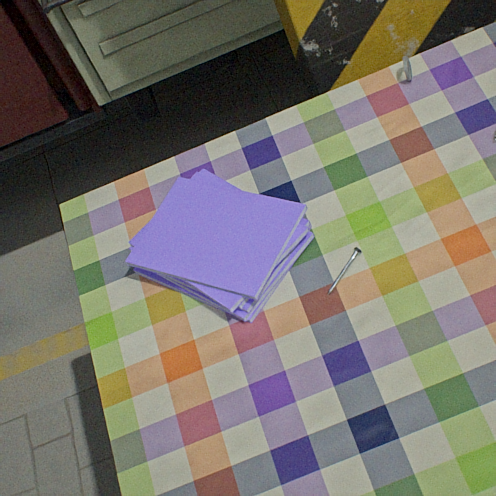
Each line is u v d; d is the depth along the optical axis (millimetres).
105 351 1670
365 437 1459
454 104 1758
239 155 1830
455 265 1578
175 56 2243
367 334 1553
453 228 1617
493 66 1782
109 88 2259
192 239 1677
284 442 1490
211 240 1665
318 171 1759
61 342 2713
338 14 1815
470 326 1512
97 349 1677
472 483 1379
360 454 1447
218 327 1635
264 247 1627
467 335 1505
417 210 1655
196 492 1484
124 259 1769
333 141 1787
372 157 1743
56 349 2705
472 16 1891
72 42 2186
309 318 1597
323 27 1827
